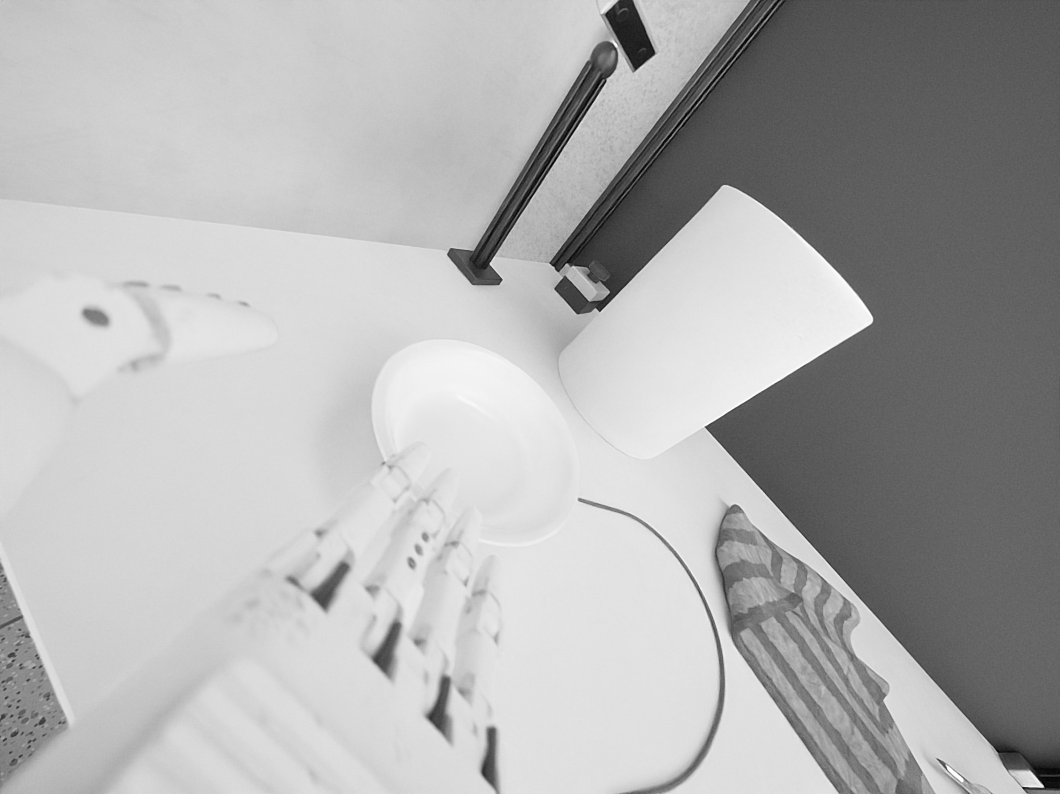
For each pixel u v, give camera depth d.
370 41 0.382
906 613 0.551
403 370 0.219
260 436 0.183
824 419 0.545
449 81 0.476
